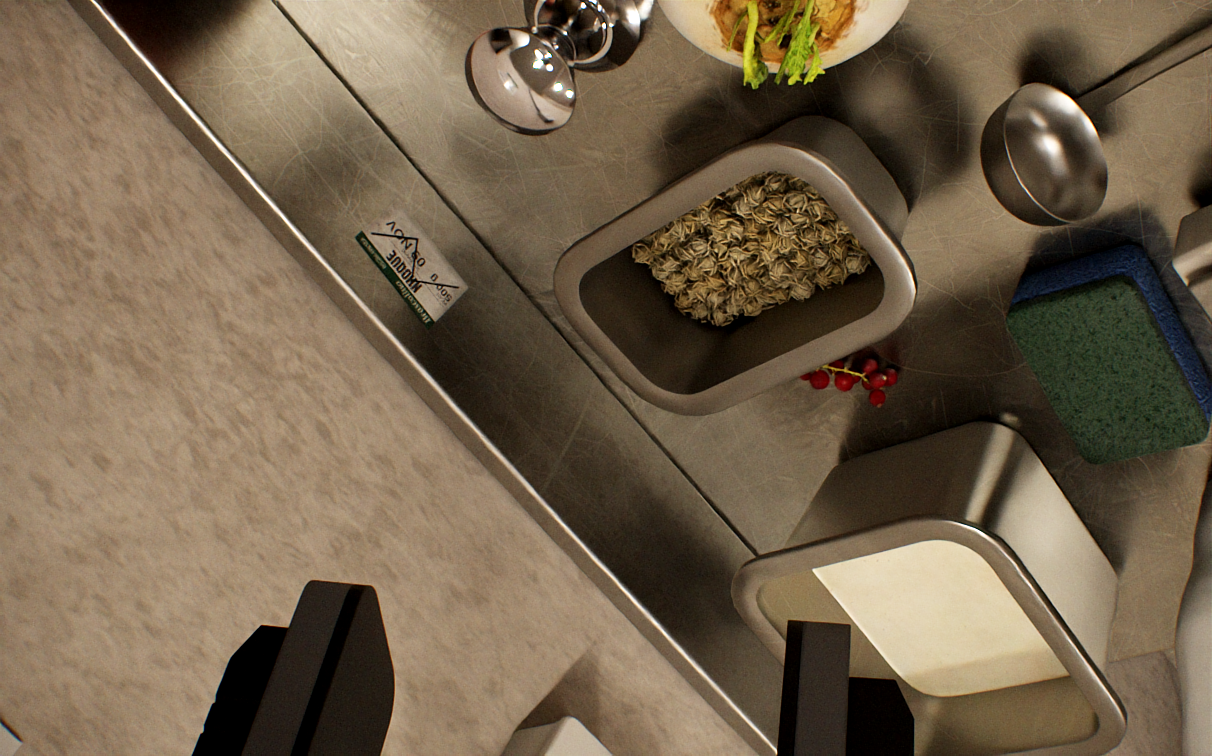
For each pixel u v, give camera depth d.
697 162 0.717
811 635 0.155
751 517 0.867
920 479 0.728
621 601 0.811
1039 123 0.625
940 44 0.626
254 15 0.739
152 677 0.624
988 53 0.620
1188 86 0.593
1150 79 0.592
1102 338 0.651
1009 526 0.698
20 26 0.667
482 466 0.794
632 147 0.726
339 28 0.747
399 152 0.783
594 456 0.818
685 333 0.753
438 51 0.732
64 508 0.618
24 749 0.572
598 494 0.811
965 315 0.714
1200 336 0.669
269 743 0.143
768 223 0.698
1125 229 0.649
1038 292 0.662
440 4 0.713
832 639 0.154
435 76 0.744
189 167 0.716
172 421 0.670
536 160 0.754
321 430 0.728
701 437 0.839
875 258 0.630
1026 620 0.754
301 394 0.726
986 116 0.640
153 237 0.690
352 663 0.157
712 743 0.851
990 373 0.731
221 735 0.149
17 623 0.587
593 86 0.711
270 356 0.719
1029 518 0.715
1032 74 0.618
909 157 0.669
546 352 0.816
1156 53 0.589
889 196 0.661
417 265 0.769
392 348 0.748
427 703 0.723
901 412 0.770
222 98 0.711
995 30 0.612
